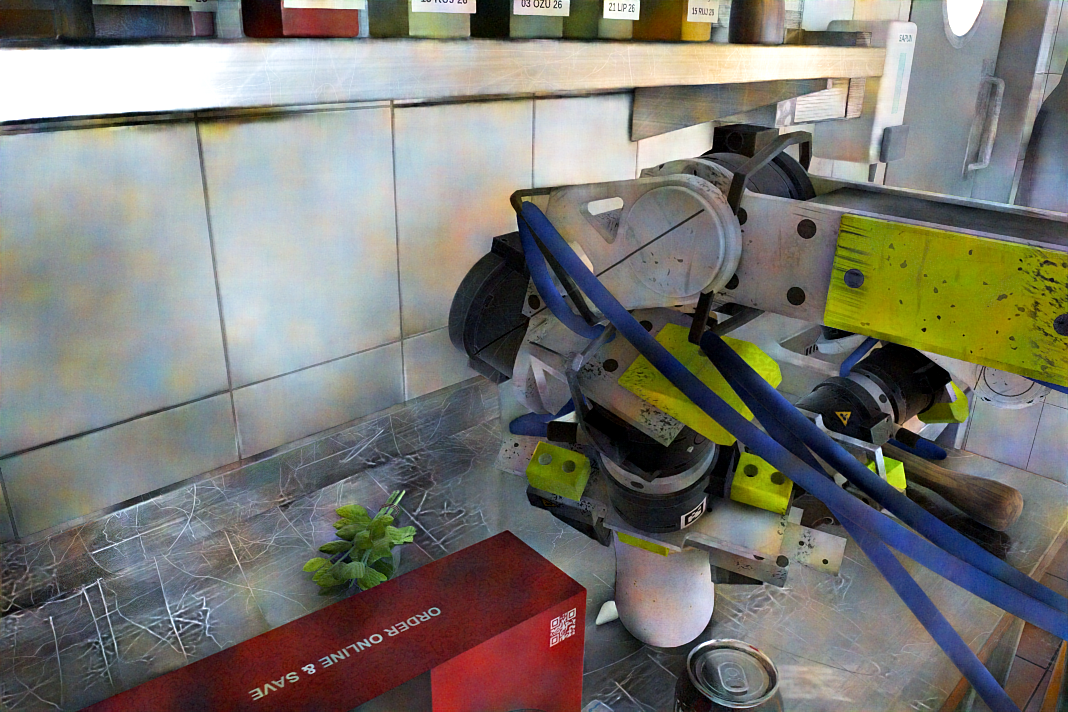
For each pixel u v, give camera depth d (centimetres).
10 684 59.5
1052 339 23.3
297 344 81.8
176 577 72.1
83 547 69.7
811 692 60.4
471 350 40.9
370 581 70.8
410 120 84.2
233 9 67.7
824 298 27.8
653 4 70.5
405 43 46.5
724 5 116.0
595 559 75.8
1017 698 175.4
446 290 94.0
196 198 70.6
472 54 50.0
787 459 27.0
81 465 69.6
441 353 96.1
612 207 111.3
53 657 62.3
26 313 63.3
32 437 66.1
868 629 67.0
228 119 70.7
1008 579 24.9
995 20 226.4
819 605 69.8
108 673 61.0
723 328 33.0
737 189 28.5
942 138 220.4
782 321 146.0
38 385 65.4
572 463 44.7
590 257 32.7
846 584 72.6
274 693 31.2
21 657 62.2
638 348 29.9
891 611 69.1
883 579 73.3
